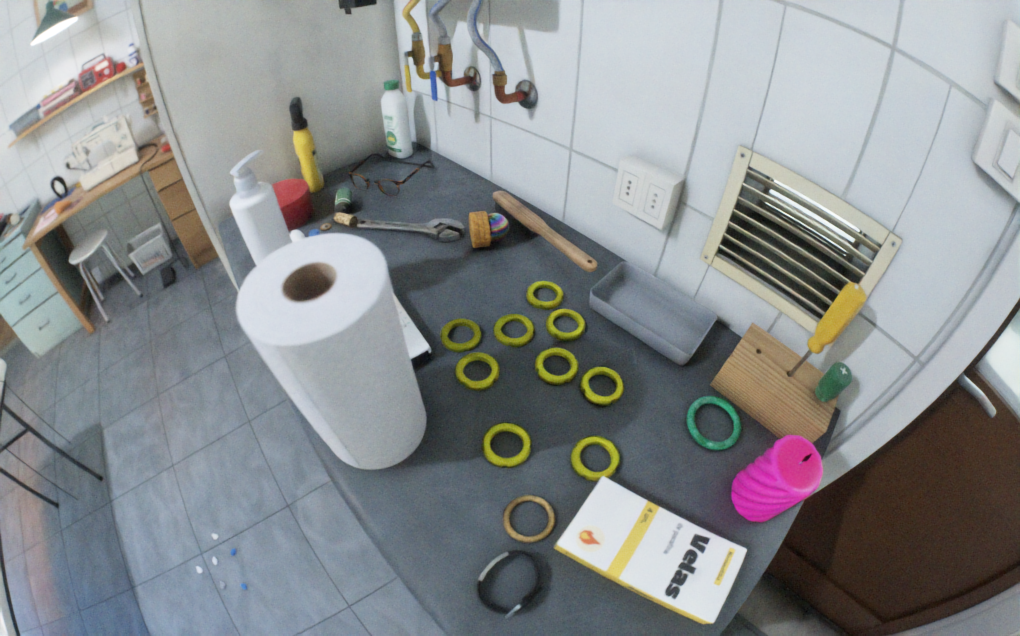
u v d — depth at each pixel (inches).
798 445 12.06
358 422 12.93
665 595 10.71
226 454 49.16
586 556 12.26
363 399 12.25
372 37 31.94
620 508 13.57
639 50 17.54
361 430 13.33
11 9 24.27
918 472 15.77
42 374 54.48
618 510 13.51
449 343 20.67
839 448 16.28
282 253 12.48
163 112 23.25
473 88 28.85
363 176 35.05
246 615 32.10
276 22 25.51
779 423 15.47
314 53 29.41
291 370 10.49
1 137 38.99
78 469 41.18
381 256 12.20
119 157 58.67
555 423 17.55
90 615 22.83
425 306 23.08
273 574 37.13
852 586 22.33
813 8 9.72
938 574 12.04
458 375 19.23
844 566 23.31
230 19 22.78
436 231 27.43
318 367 10.49
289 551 39.83
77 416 49.01
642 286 23.43
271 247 18.34
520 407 18.23
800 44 11.12
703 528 13.21
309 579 37.40
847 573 22.97
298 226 29.27
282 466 48.81
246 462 48.63
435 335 21.50
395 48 34.09
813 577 26.86
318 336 9.88
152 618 27.40
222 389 57.69
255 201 16.59
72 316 62.49
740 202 17.59
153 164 60.89
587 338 21.14
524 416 17.87
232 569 36.50
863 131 10.67
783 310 17.43
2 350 57.26
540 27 21.43
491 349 20.77
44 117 47.49
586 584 12.13
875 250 12.26
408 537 13.74
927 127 8.00
